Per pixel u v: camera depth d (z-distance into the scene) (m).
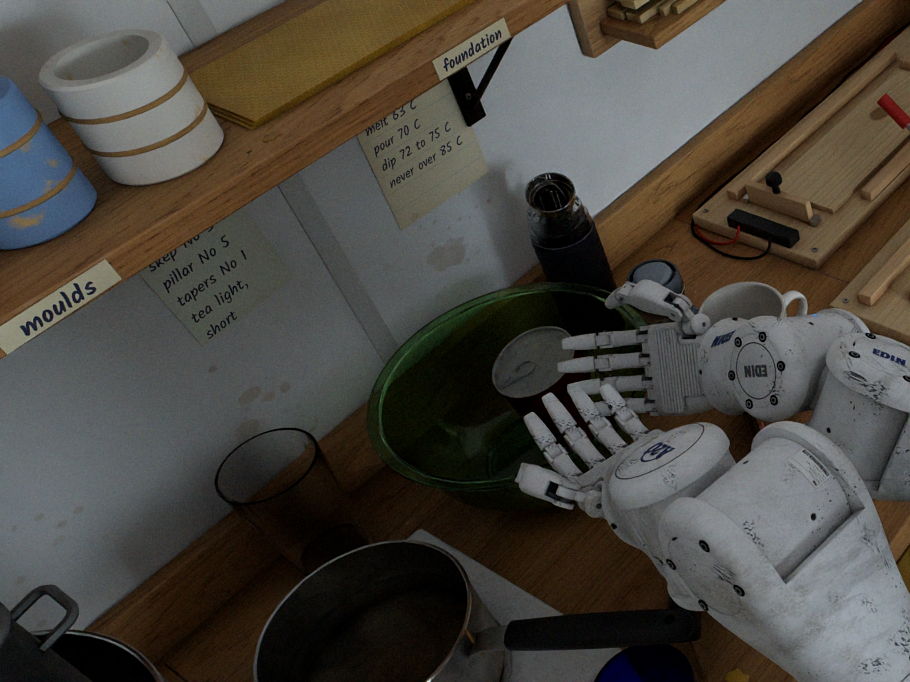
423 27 0.840
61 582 0.911
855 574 0.577
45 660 0.582
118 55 0.713
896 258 1.268
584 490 0.739
